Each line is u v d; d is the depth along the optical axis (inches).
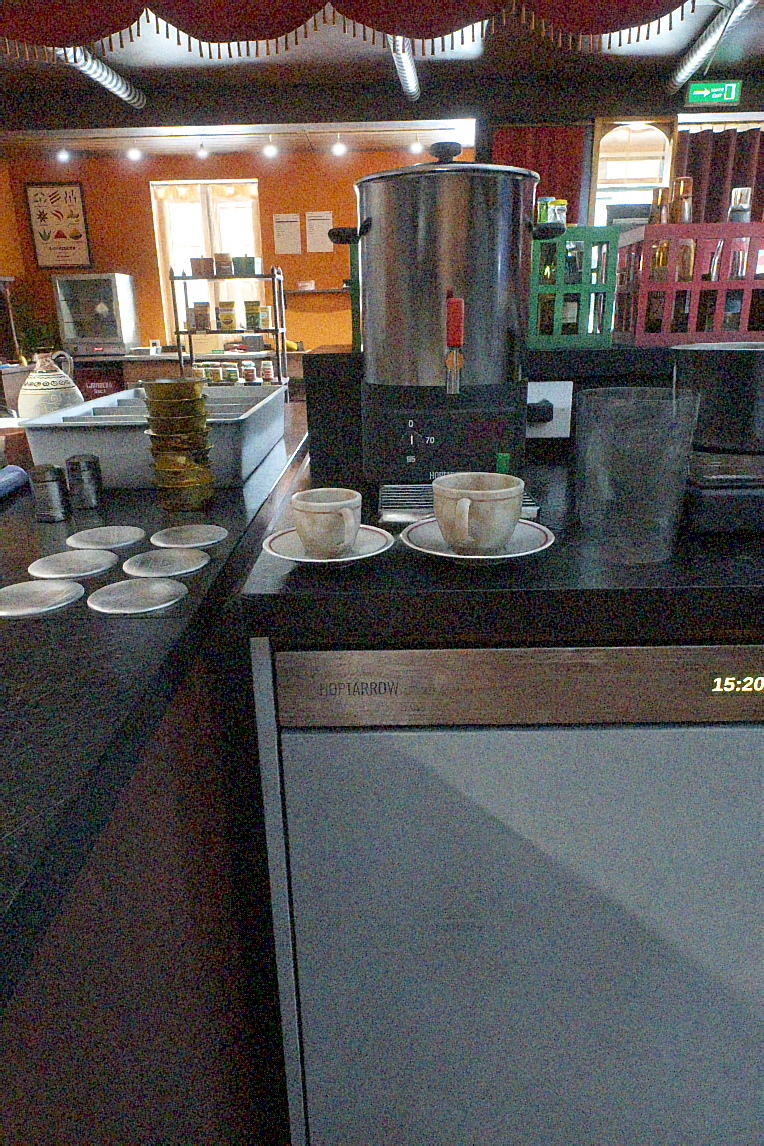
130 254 239.27
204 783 26.34
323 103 161.76
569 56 146.83
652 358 44.40
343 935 30.53
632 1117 33.82
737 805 28.29
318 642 26.49
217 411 51.08
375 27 87.66
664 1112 33.70
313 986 31.44
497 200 32.14
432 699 26.93
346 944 30.68
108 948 17.24
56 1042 14.52
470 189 31.64
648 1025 31.99
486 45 139.76
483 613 24.55
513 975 31.14
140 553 31.43
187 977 23.78
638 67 154.46
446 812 28.52
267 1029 38.50
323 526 25.84
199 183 233.83
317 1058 32.80
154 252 239.01
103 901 16.99
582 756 27.65
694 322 45.12
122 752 18.12
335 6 86.60
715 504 27.90
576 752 27.60
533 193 34.05
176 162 230.53
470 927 30.33
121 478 42.70
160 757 21.36
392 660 26.44
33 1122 13.55
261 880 37.44
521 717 27.14
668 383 45.74
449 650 26.30
